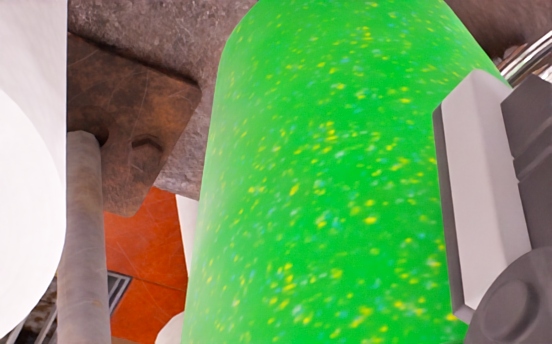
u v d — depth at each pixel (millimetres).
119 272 1502
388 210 120
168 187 555
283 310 113
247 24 177
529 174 95
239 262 126
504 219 87
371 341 103
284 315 112
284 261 119
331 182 127
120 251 1478
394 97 142
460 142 101
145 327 1577
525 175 96
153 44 500
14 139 255
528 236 88
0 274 277
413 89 144
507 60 275
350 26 161
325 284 113
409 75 148
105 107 504
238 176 141
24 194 265
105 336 396
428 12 172
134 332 1576
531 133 99
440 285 109
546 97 101
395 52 153
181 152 541
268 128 145
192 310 132
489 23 290
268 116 147
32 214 269
